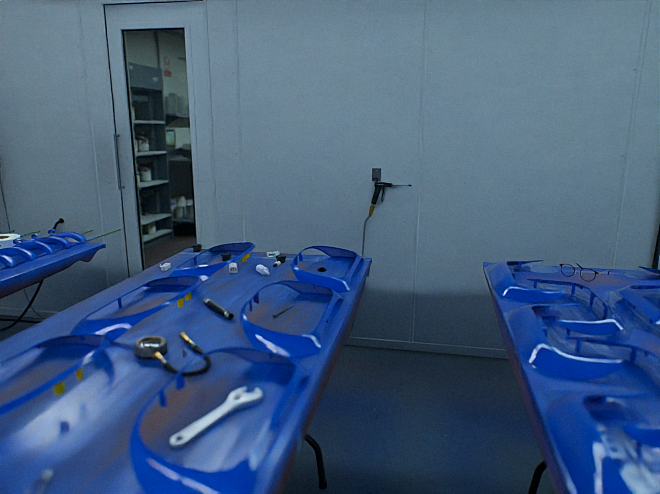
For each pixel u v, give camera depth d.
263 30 2.701
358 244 2.873
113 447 0.830
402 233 2.810
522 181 2.626
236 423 0.899
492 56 2.517
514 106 2.551
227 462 0.795
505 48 2.498
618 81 2.437
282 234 2.947
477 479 1.872
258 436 0.808
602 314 1.435
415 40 2.568
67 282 3.311
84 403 0.961
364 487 1.827
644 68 2.403
